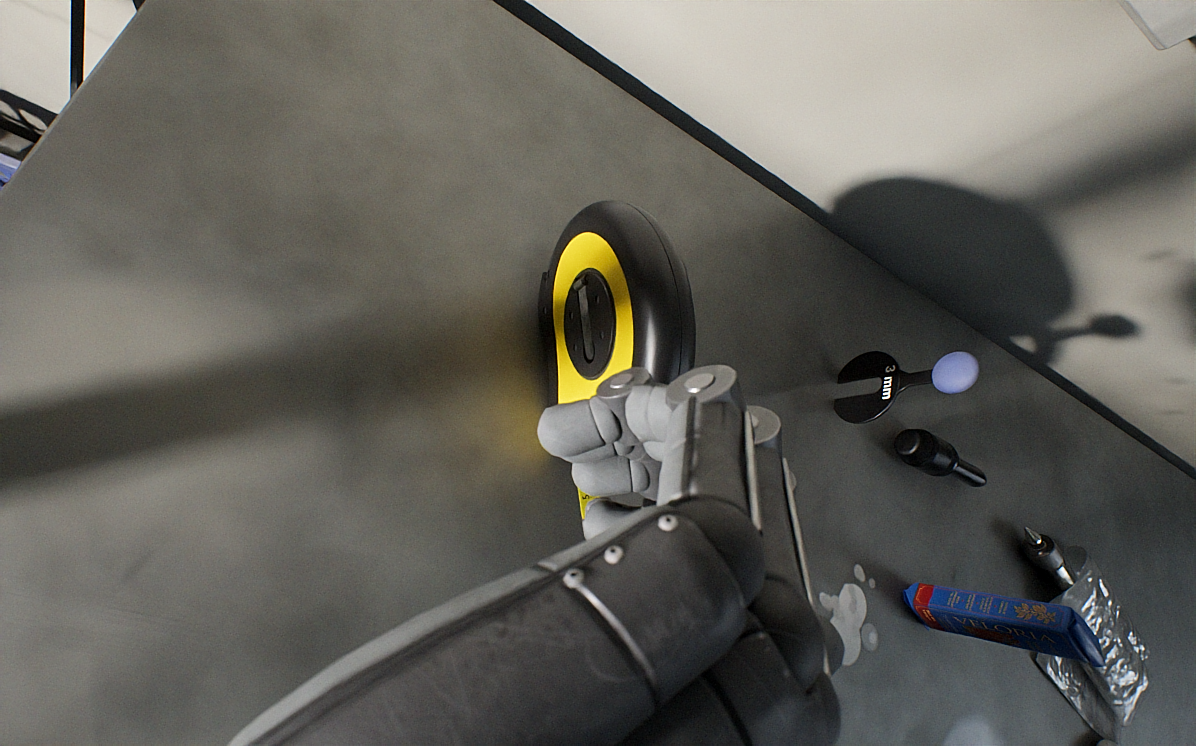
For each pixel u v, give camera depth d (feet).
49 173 0.806
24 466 0.741
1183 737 1.980
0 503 0.725
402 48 1.087
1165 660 2.016
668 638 0.237
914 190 1.450
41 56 2.012
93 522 0.763
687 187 1.362
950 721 1.457
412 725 0.214
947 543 1.575
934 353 1.703
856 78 1.208
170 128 0.885
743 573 0.263
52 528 0.743
